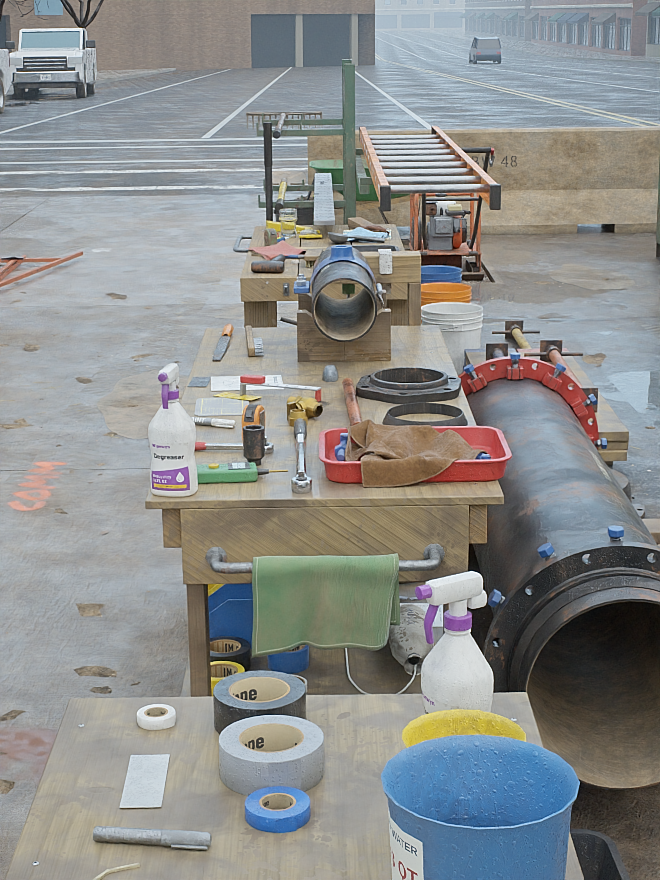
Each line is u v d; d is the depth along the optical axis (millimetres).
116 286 10301
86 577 4983
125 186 16270
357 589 3071
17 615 4675
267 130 7142
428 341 4570
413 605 3769
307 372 4197
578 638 4065
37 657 4367
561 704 3657
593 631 4080
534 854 1372
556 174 12498
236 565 3066
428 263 10843
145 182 16631
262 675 2113
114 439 6595
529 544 3655
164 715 2079
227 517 3120
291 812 1813
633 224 12418
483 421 4731
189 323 9040
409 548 3139
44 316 9308
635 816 3466
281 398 3919
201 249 11864
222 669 3541
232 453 3435
